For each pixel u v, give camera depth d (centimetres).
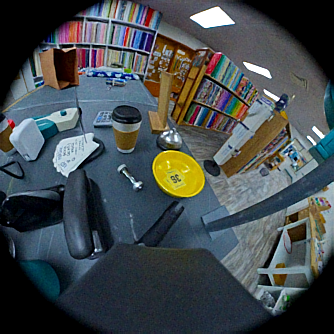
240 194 172.1
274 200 8.5
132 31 149.6
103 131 26.8
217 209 23.3
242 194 174.3
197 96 201.7
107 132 27.1
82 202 10.6
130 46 186.0
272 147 150.2
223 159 154.7
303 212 136.1
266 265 93.4
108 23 107.9
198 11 86.2
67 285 6.0
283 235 119.5
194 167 26.1
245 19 61.0
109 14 82.4
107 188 18.1
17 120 14.6
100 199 16.3
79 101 33.7
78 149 18.2
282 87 205.4
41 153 15.1
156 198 20.6
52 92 32.0
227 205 145.0
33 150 12.6
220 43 195.0
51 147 17.1
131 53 205.2
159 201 20.4
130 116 16.9
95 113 31.0
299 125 355.1
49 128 16.8
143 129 33.7
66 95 33.6
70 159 16.6
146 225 16.7
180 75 319.0
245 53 176.4
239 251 101.9
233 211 141.5
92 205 14.5
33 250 6.1
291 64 89.3
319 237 59.7
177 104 234.8
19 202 5.3
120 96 47.5
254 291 66.0
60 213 11.0
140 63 225.4
